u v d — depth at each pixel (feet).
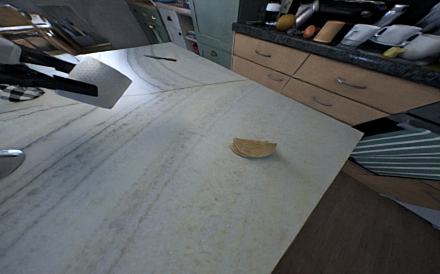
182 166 0.979
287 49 1.674
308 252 2.152
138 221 0.746
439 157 1.314
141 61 2.177
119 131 1.172
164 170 0.952
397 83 1.213
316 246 2.207
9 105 1.327
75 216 0.747
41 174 0.892
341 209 2.601
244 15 2.006
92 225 0.724
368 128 1.736
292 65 1.794
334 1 1.411
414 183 1.892
